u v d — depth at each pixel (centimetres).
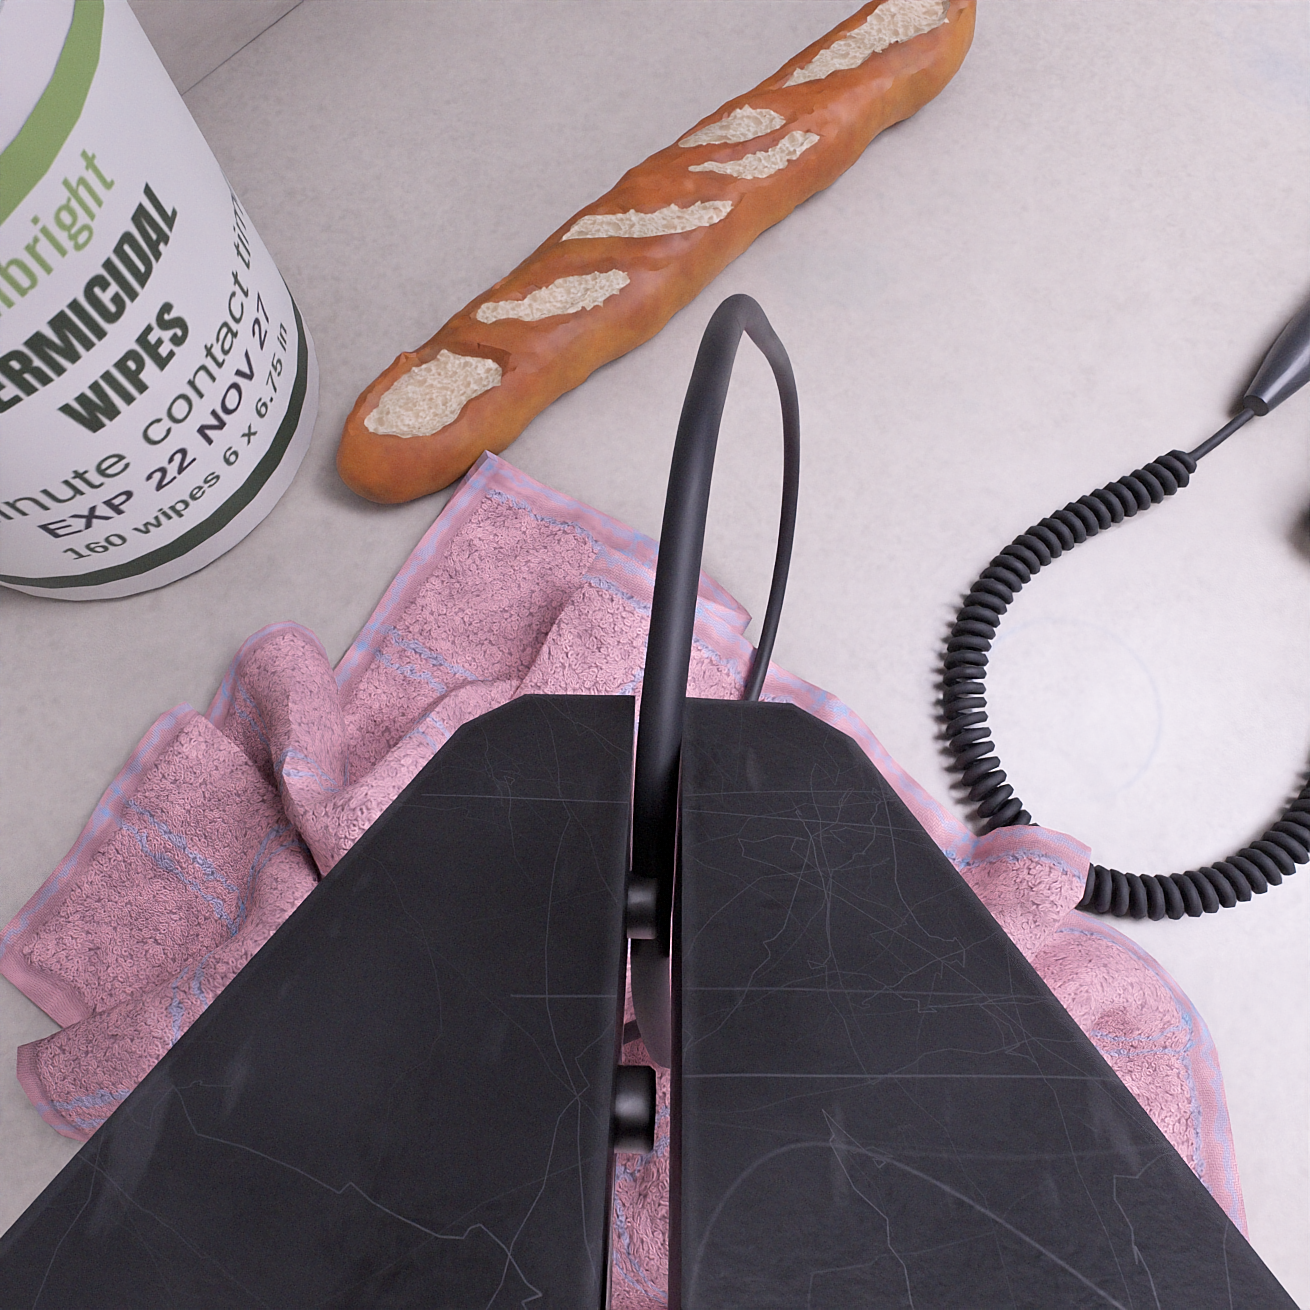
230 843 27.1
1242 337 32.6
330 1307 5.4
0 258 19.1
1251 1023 27.0
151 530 27.8
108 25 20.2
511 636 29.7
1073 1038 6.9
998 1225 5.9
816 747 9.3
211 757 27.7
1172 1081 26.2
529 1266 5.6
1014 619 30.2
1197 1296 5.6
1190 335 32.7
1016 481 31.4
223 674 30.2
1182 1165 6.2
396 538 31.3
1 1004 27.7
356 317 33.4
